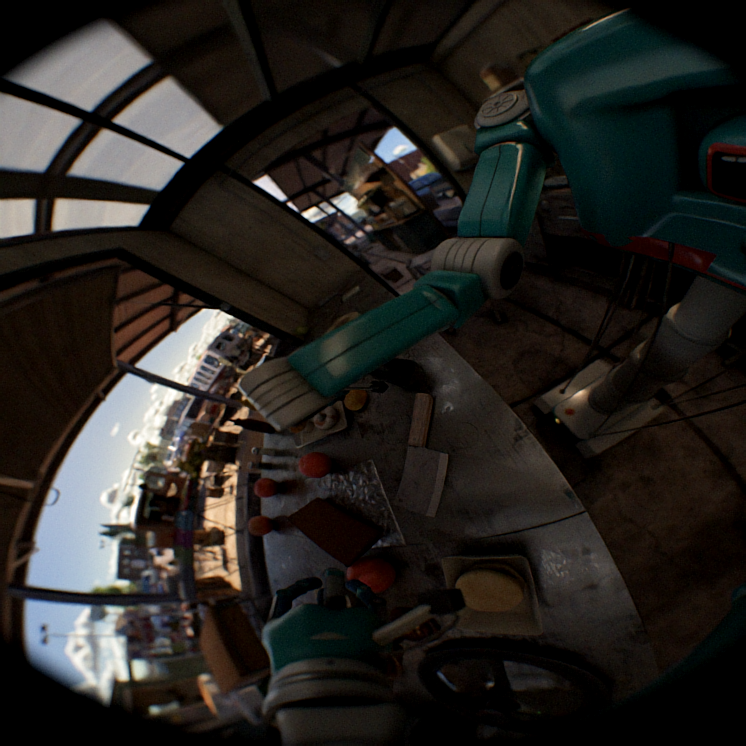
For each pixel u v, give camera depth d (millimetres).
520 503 169
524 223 144
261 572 961
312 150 2750
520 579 77
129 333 3776
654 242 71
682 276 352
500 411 274
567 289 1058
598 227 113
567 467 595
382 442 378
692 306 88
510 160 92
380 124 2165
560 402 655
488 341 1318
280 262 1181
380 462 349
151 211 504
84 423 2106
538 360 1004
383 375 348
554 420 698
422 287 177
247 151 458
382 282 1498
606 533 264
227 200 705
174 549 865
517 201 119
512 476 202
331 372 148
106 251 305
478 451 257
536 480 178
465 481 237
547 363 956
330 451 452
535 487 173
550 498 150
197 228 786
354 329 158
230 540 1625
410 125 451
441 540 184
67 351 328
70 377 376
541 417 826
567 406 618
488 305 1496
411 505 251
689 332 108
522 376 1024
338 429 453
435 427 329
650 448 372
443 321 171
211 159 432
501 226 143
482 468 236
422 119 404
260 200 776
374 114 1633
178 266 659
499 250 144
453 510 213
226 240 930
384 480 317
